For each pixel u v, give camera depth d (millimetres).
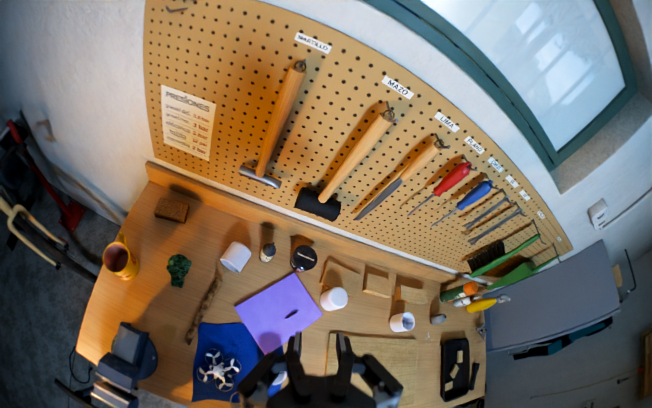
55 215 919
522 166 414
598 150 313
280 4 255
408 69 320
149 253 554
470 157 420
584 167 366
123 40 272
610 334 649
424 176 492
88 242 1029
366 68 321
